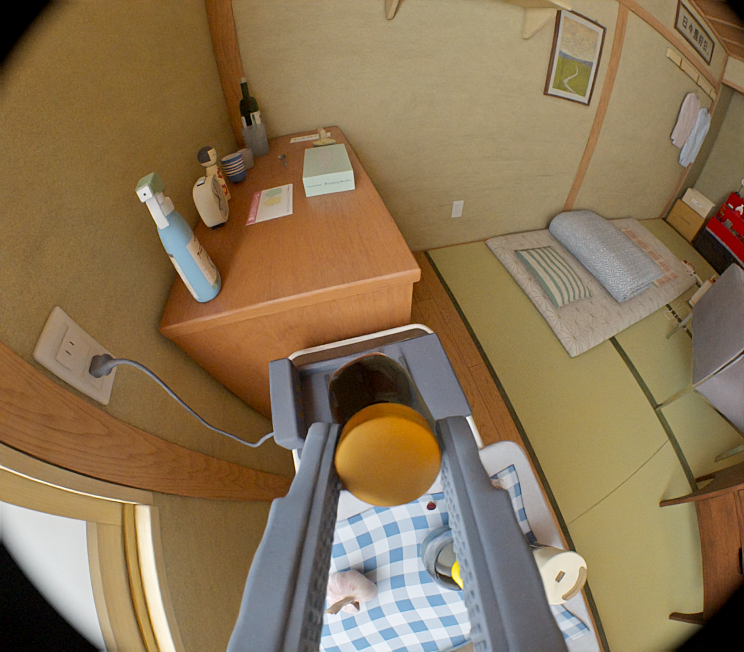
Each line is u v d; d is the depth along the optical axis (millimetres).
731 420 583
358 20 718
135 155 320
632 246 1442
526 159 1439
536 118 1224
